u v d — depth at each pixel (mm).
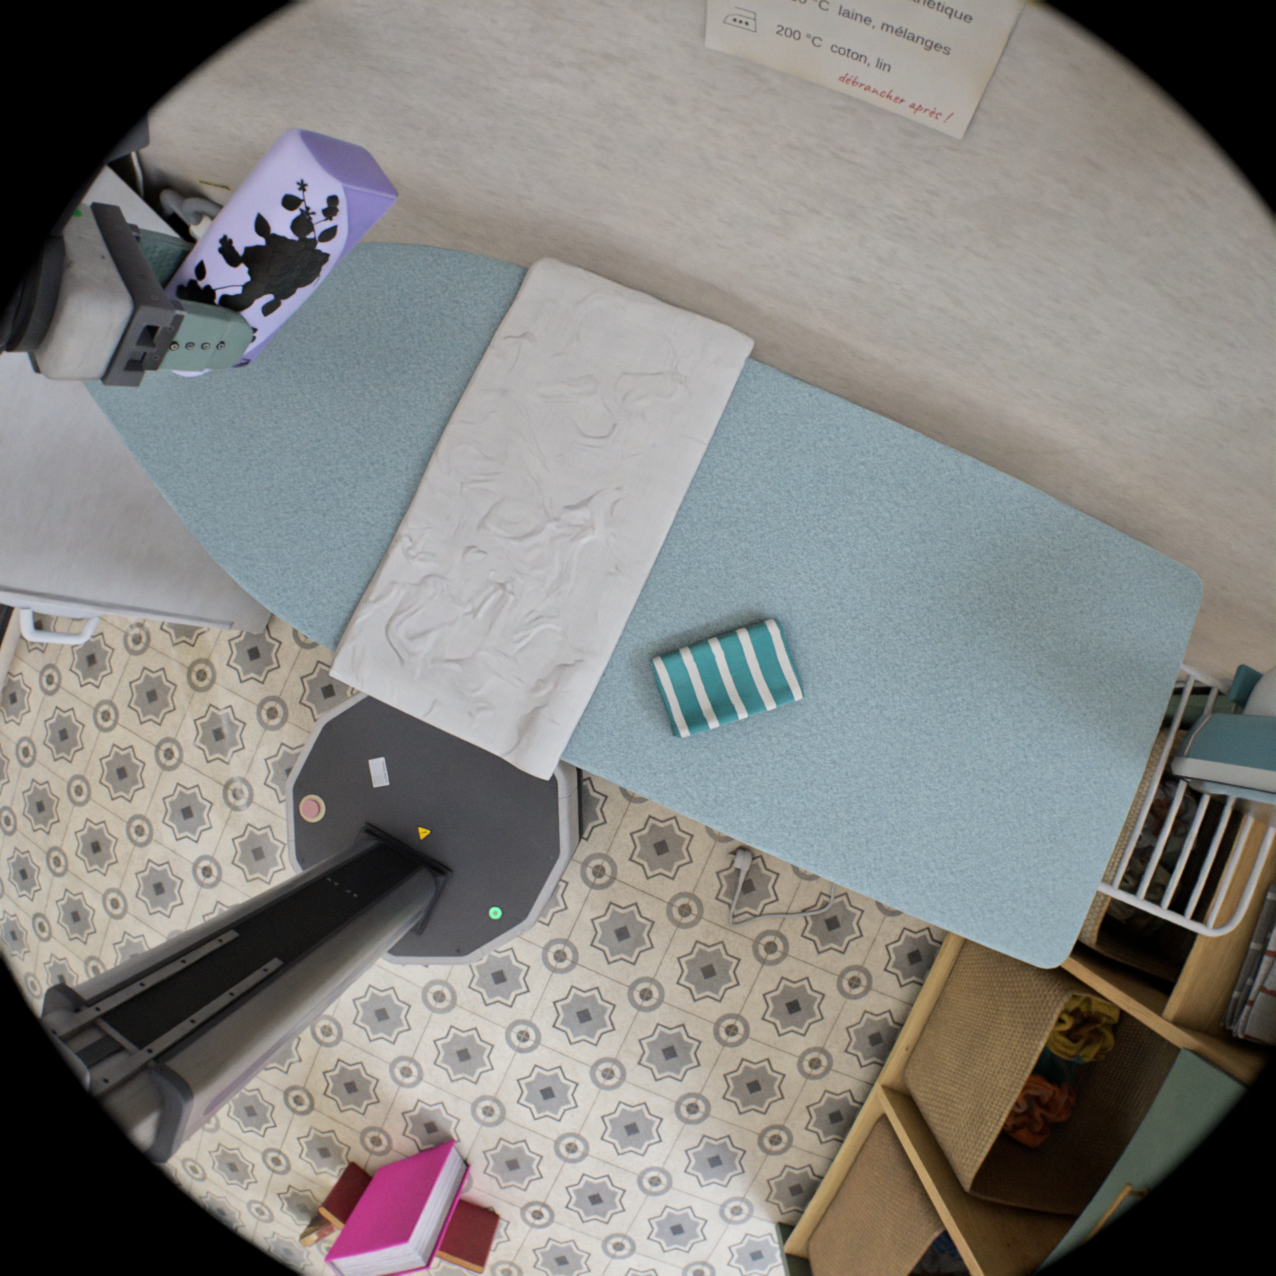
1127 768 488
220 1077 484
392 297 514
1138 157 263
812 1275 1127
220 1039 504
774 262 472
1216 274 300
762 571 498
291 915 737
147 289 273
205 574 1108
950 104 287
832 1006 1316
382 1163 1281
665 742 488
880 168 348
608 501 499
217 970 580
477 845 1083
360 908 837
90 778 1343
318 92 459
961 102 283
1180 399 405
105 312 252
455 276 516
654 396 505
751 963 1323
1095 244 327
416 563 493
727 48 307
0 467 647
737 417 507
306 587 495
